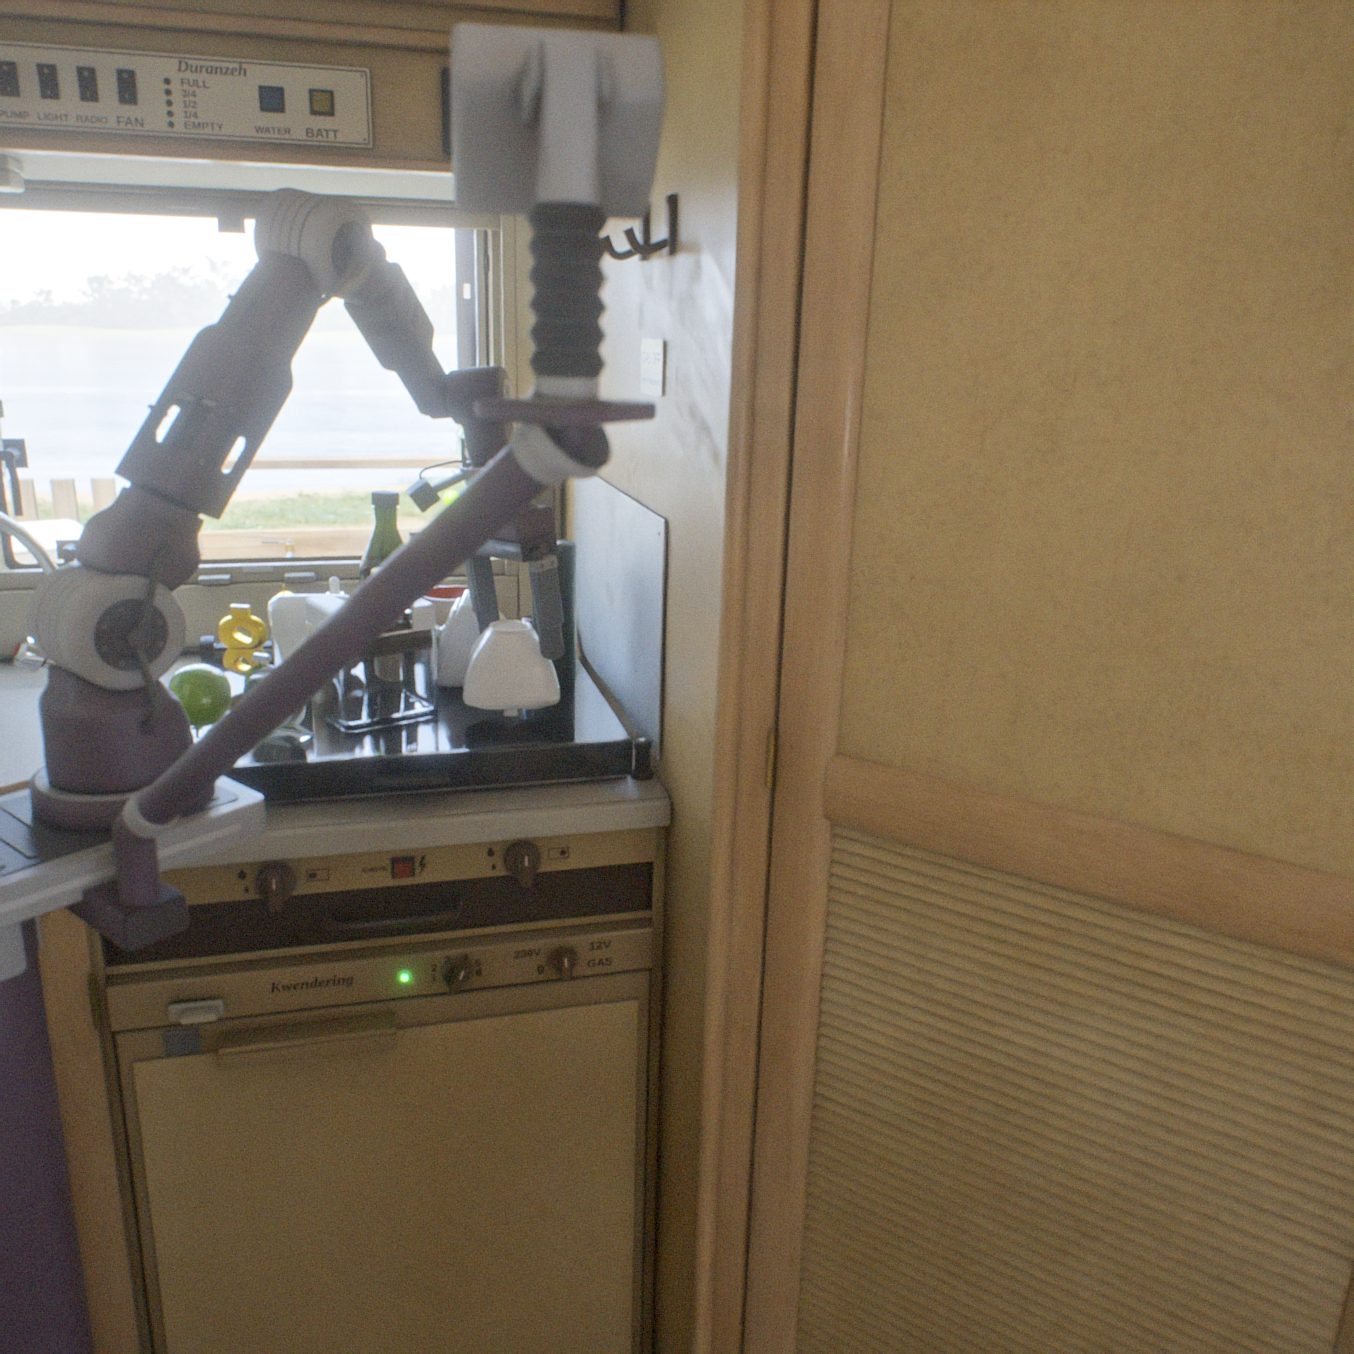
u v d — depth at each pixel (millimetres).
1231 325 684
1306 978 741
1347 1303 767
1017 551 787
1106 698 774
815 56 795
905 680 857
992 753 830
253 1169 1115
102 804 800
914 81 759
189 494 818
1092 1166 855
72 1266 860
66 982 1018
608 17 1152
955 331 779
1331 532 678
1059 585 776
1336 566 680
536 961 1132
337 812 1073
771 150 818
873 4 756
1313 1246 777
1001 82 728
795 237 822
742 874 973
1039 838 815
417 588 560
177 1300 1134
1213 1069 791
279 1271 1154
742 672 928
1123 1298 865
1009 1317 928
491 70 478
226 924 1061
